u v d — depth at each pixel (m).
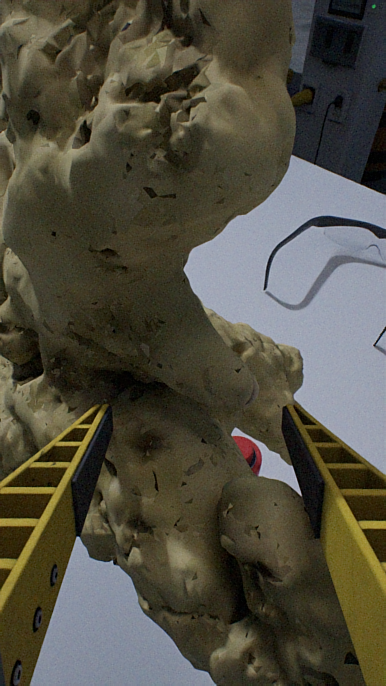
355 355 0.520
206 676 0.316
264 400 0.191
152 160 0.091
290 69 3.446
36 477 0.103
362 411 0.467
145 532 0.138
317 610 0.107
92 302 0.131
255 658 0.122
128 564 0.141
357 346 0.530
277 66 0.090
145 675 0.316
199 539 0.130
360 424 0.457
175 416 0.151
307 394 0.481
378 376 0.499
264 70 0.088
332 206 0.741
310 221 0.619
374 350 0.526
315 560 0.109
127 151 0.091
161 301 0.133
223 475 0.142
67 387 0.162
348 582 0.081
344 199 0.757
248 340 0.187
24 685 0.072
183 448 0.142
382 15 1.645
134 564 0.138
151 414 0.149
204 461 0.141
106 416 0.130
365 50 1.735
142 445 0.142
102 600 0.346
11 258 0.165
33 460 0.104
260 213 0.724
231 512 0.115
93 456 0.113
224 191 0.088
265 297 0.586
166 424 0.147
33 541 0.077
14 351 0.168
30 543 0.077
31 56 0.106
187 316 0.135
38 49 0.106
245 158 0.083
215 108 0.081
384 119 2.212
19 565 0.072
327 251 0.657
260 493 0.116
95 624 0.336
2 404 0.183
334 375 0.499
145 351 0.134
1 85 0.125
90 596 0.348
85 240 0.112
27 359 0.176
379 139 2.282
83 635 0.331
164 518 0.134
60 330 0.147
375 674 0.070
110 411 0.136
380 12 1.642
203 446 0.145
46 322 0.146
